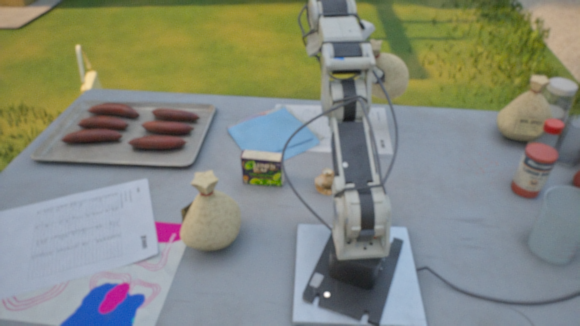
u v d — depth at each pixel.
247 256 0.754
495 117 1.104
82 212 0.842
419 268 0.709
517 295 0.684
